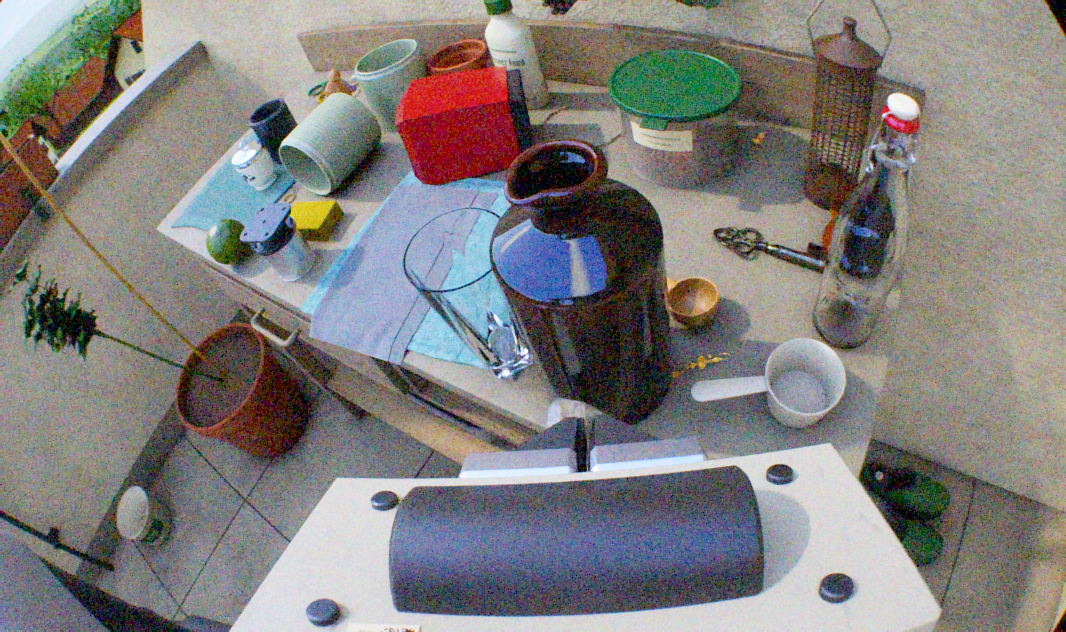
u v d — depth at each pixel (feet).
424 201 2.380
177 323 5.439
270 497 5.052
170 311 5.314
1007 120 1.471
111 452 4.925
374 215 2.431
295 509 4.915
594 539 0.263
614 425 0.529
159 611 4.467
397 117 2.222
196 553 4.828
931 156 1.912
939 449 3.479
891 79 1.769
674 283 1.751
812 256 1.711
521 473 0.424
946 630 2.787
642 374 1.405
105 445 4.837
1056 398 2.230
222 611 4.384
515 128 2.244
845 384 1.486
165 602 4.526
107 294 4.526
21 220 3.404
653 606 0.248
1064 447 2.401
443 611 0.263
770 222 1.901
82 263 4.158
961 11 1.281
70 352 4.244
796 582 0.242
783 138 2.140
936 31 1.438
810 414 1.329
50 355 4.017
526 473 0.423
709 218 1.978
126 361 4.928
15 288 3.483
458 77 2.306
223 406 4.632
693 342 1.708
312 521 0.357
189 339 5.644
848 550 0.253
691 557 0.250
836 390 1.393
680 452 0.416
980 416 2.893
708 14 2.077
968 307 2.372
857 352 1.530
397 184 2.544
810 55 1.945
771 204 1.948
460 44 2.738
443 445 4.166
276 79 4.357
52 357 4.044
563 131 2.475
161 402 5.472
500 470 0.428
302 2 3.294
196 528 5.011
